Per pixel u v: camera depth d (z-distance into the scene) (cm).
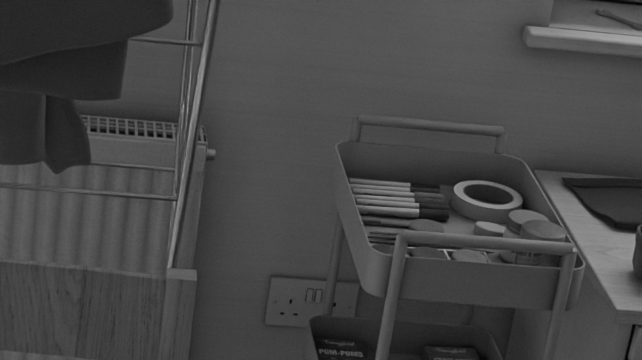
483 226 249.7
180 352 188.1
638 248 240.1
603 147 277.6
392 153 264.2
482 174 267.3
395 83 269.2
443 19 265.9
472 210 256.9
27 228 260.5
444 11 265.4
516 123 274.2
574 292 232.4
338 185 254.1
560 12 276.6
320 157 272.7
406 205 255.9
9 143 203.0
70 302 186.8
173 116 267.2
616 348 236.0
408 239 224.0
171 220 228.8
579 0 284.8
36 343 187.9
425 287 228.9
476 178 267.5
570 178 271.2
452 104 271.7
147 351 188.5
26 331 187.4
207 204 273.7
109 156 257.3
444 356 274.0
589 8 281.2
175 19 261.1
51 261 263.1
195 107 209.1
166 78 264.6
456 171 266.6
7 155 203.6
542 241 227.3
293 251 278.7
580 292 252.1
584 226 256.5
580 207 263.2
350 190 245.0
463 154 265.6
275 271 279.7
